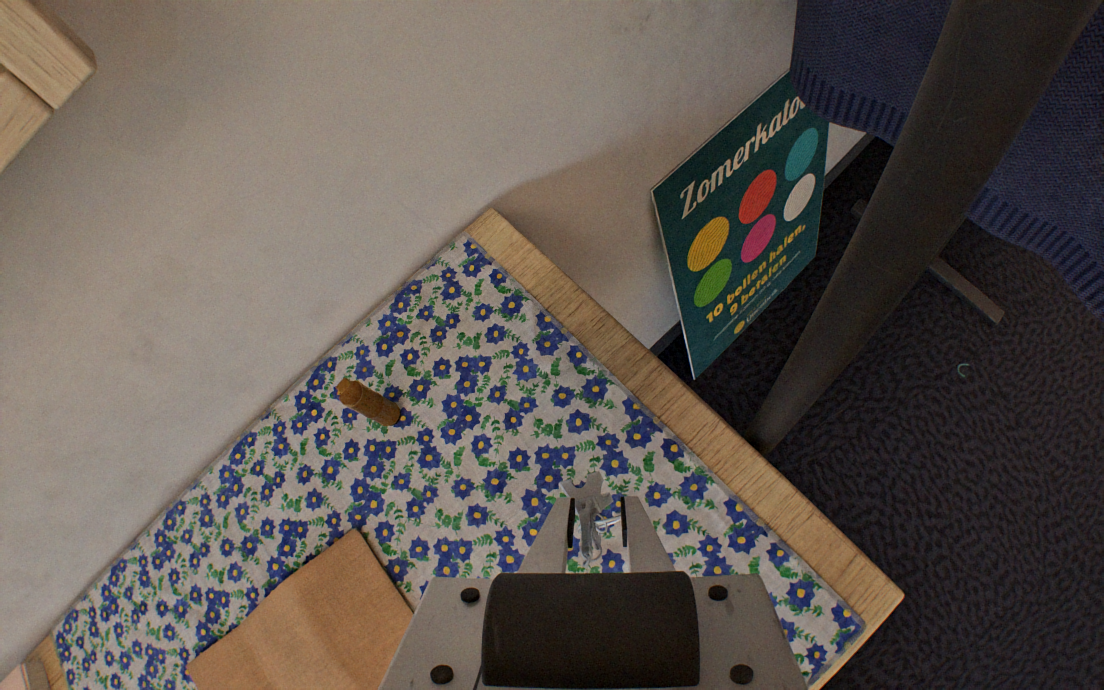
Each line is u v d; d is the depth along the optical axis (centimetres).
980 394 103.1
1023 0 6.6
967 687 81.5
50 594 40.7
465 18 35.7
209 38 25.3
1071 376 98.6
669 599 13.4
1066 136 29.3
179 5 23.0
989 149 9.7
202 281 35.1
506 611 13.5
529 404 41.6
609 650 12.6
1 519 32.3
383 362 45.5
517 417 41.4
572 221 62.7
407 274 49.8
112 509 41.2
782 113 78.7
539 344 43.3
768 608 14.9
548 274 45.6
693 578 16.8
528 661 12.7
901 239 13.5
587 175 58.6
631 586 14.0
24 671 38.7
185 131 27.8
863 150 131.4
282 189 35.1
